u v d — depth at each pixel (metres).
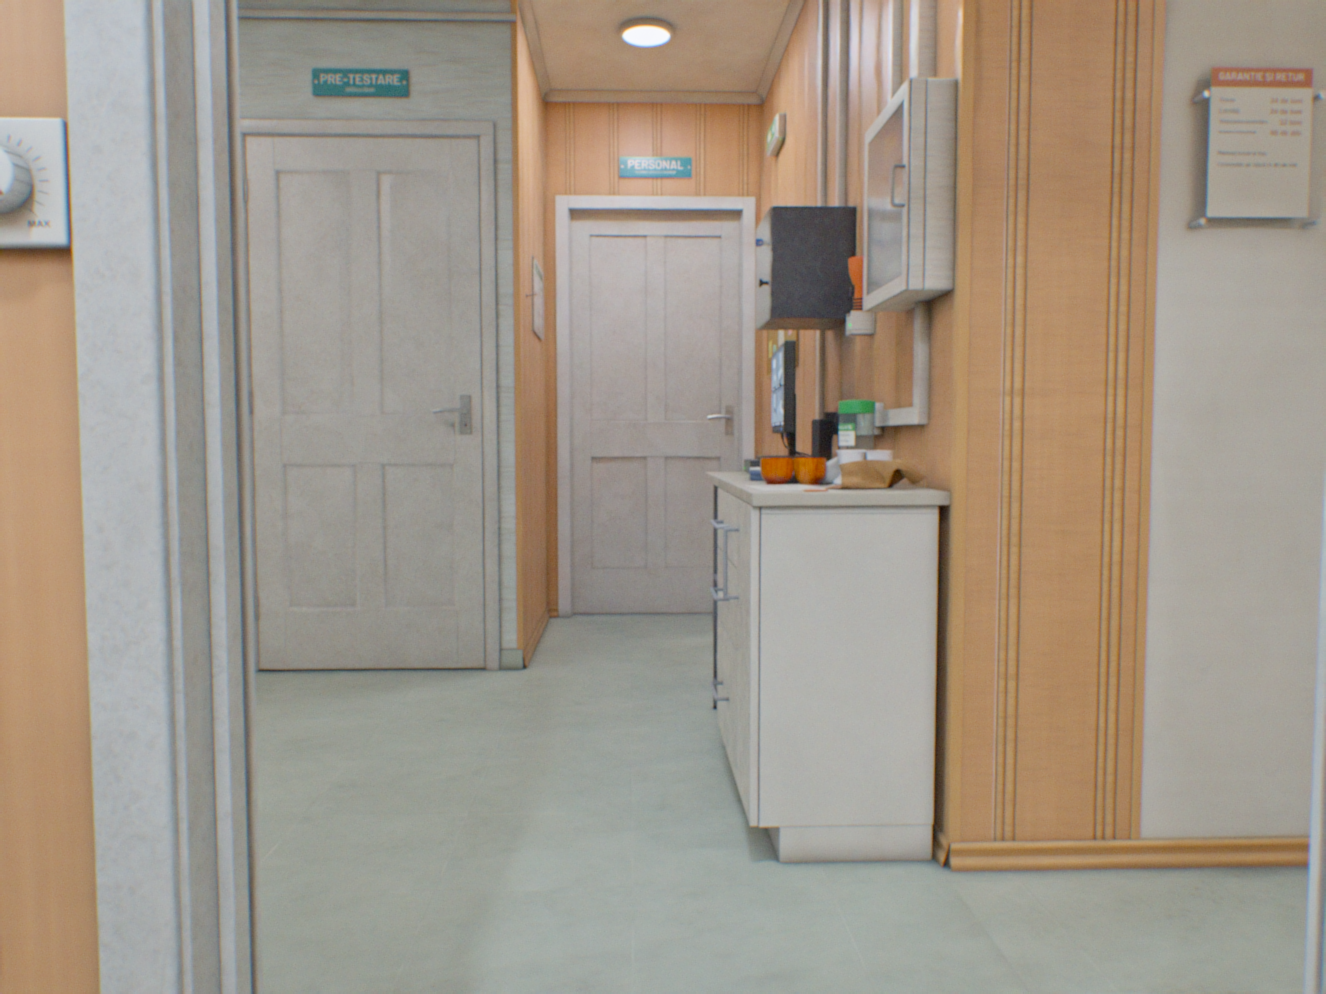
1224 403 1.993
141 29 0.621
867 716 2.047
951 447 2.009
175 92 0.649
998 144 1.945
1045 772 2.027
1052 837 2.036
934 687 2.048
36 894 0.662
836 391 3.122
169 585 0.651
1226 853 2.042
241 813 0.726
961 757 2.015
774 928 1.785
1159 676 2.023
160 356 0.639
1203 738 2.034
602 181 4.768
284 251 3.675
